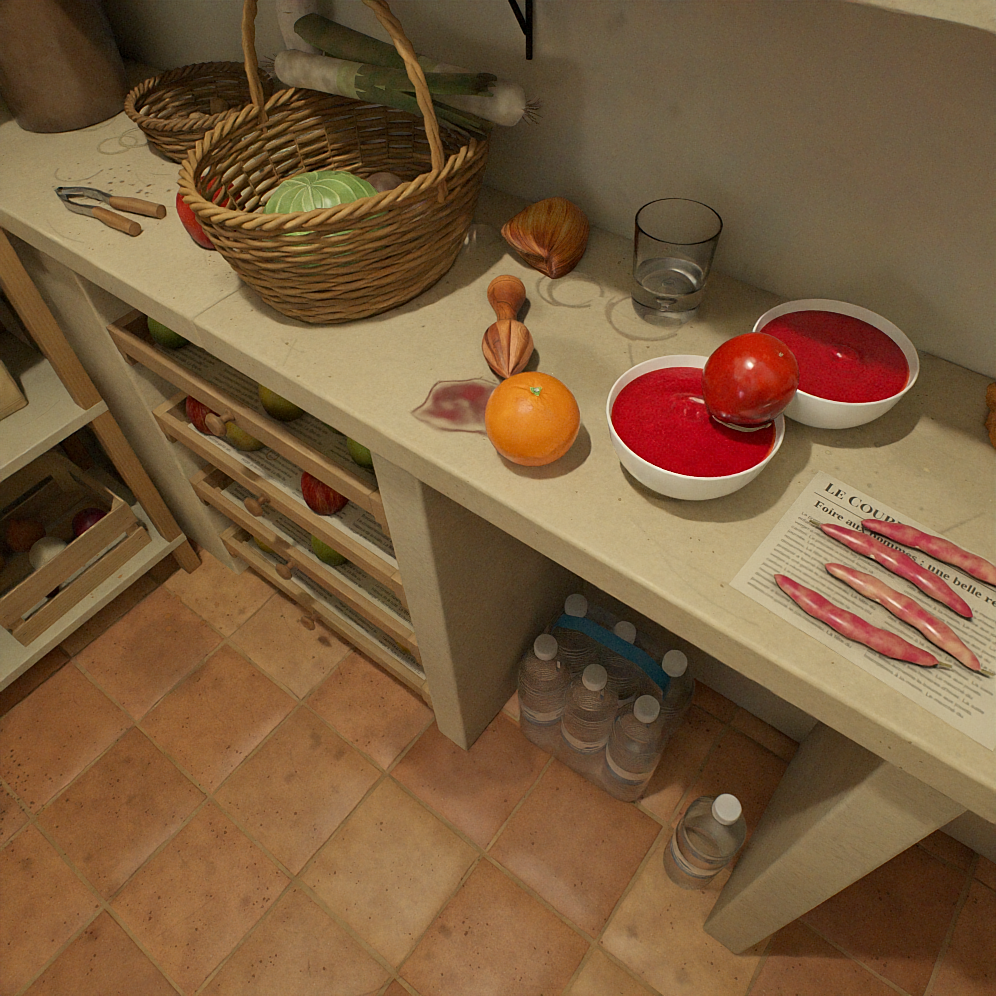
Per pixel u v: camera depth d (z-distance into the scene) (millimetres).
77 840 1265
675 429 591
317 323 774
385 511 856
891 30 576
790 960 1130
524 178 907
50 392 1253
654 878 1211
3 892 1213
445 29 836
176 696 1433
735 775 1313
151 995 1118
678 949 1145
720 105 701
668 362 634
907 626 535
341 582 1205
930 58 572
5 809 1300
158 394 1216
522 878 1216
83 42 1020
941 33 557
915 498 610
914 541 570
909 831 602
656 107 742
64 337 1134
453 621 1005
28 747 1372
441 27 838
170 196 951
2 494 1479
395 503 823
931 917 1159
